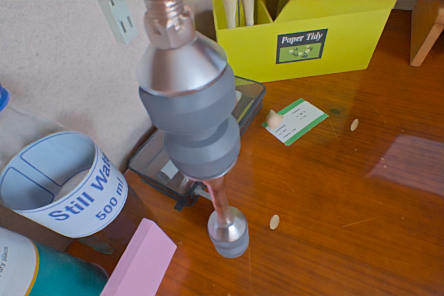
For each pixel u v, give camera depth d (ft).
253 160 1.058
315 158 1.035
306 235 0.847
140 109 1.276
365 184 0.941
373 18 1.130
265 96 1.297
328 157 1.031
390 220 0.850
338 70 1.350
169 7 0.200
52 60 0.813
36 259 0.539
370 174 0.965
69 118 0.927
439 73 1.283
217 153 0.316
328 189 0.943
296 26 1.127
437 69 1.304
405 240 0.806
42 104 0.823
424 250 0.783
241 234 0.617
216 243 0.631
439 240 0.796
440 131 1.058
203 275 0.800
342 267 0.776
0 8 0.658
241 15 1.400
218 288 0.773
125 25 0.976
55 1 0.772
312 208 0.904
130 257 0.613
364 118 1.143
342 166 0.999
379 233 0.827
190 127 0.259
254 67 1.284
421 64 1.341
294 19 1.100
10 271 0.469
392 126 1.099
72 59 0.873
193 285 0.785
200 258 0.834
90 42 0.916
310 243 0.830
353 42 1.220
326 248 0.815
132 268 0.615
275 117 1.106
